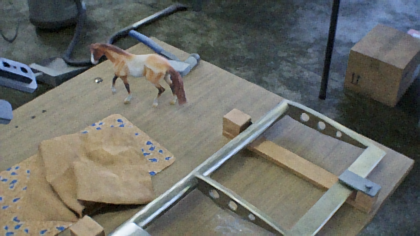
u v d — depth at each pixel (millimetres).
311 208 910
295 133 1131
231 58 2876
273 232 881
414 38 2622
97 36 3067
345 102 2565
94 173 976
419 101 2578
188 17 3254
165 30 3122
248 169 1043
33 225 919
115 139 1098
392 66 2421
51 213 932
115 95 1237
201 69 1326
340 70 2792
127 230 854
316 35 3089
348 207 963
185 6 3332
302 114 1183
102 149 1063
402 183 2125
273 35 3082
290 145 1100
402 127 2414
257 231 919
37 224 921
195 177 959
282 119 1169
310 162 1042
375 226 1945
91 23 3196
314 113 1100
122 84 1273
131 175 1020
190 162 1058
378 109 2523
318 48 2970
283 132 1133
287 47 2974
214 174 1032
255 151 1078
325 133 1102
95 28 3145
